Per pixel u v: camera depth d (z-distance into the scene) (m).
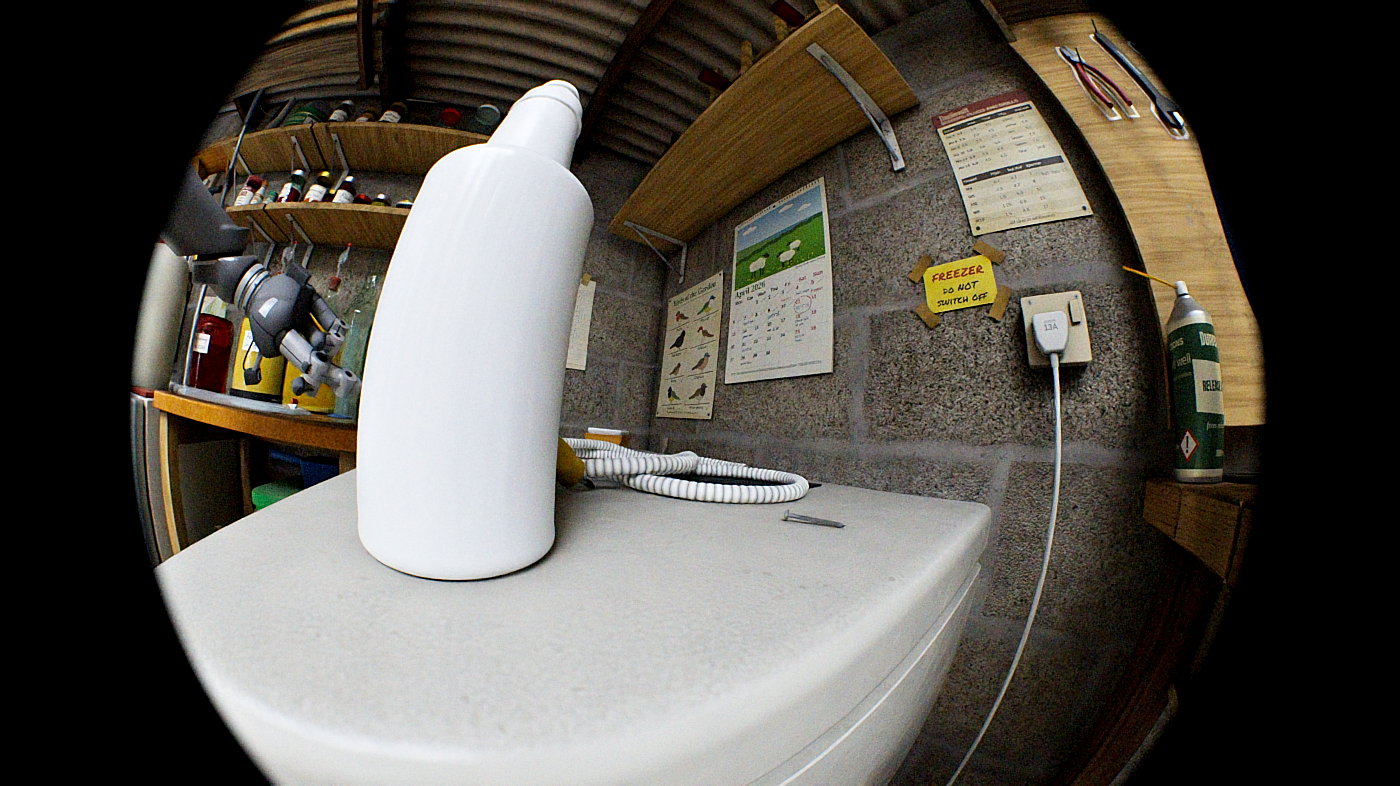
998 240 0.305
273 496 0.228
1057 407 0.224
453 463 0.080
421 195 0.079
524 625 0.068
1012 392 0.301
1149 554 0.104
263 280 0.129
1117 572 0.139
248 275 0.106
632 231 0.979
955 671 0.282
